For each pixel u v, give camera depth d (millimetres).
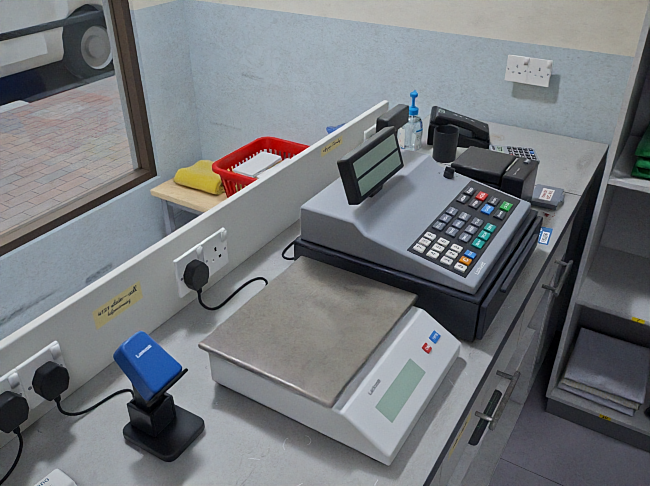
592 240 1813
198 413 1024
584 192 1731
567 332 1987
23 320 2431
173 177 2949
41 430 994
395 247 1174
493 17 2031
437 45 2176
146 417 940
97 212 2604
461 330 1162
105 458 947
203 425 983
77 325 1030
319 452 956
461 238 1221
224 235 1252
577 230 2166
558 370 2132
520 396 2099
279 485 905
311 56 2474
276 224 1492
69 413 997
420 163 1423
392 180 1346
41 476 920
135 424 971
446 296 1143
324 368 970
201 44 2752
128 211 2756
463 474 1484
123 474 922
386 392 975
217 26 2657
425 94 2287
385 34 2262
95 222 2609
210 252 1234
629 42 1855
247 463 939
